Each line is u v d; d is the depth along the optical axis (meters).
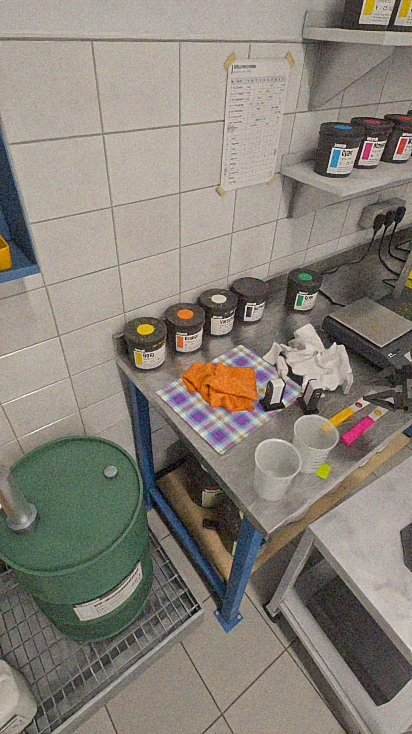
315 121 1.165
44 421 1.198
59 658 1.301
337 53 1.004
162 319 1.230
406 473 1.105
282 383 1.006
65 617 1.071
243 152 1.068
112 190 0.911
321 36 0.936
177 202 1.036
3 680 0.978
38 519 0.933
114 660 1.302
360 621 1.198
